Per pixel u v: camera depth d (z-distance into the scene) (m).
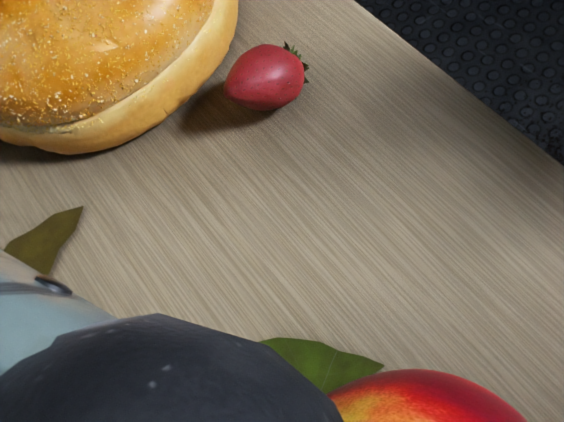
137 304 0.250
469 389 0.161
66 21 0.252
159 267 0.254
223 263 0.248
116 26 0.249
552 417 0.199
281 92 0.254
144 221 0.265
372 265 0.233
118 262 0.260
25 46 0.252
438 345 0.216
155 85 0.266
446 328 0.218
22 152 0.297
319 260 0.239
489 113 0.247
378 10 1.353
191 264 0.251
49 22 0.252
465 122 0.248
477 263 0.224
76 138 0.272
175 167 0.272
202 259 0.251
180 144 0.277
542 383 0.203
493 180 0.235
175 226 0.260
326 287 0.234
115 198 0.273
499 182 0.234
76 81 0.251
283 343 0.228
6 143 0.302
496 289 0.219
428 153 0.246
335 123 0.262
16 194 0.287
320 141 0.260
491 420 0.152
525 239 0.223
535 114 1.168
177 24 0.256
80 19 0.250
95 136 0.271
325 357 0.222
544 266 0.218
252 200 0.257
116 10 0.250
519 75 1.209
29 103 0.256
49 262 0.266
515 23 1.258
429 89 0.258
